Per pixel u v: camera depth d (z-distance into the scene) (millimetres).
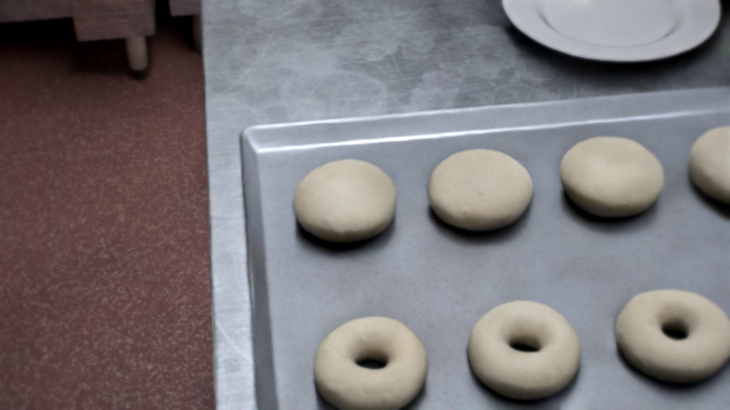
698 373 849
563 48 1156
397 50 1192
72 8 2541
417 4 1255
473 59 1178
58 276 2270
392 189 979
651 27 1206
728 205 1007
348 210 954
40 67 2790
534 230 988
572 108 1091
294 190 1031
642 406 848
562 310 919
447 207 968
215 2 1265
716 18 1190
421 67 1169
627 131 1084
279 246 979
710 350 850
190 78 2747
